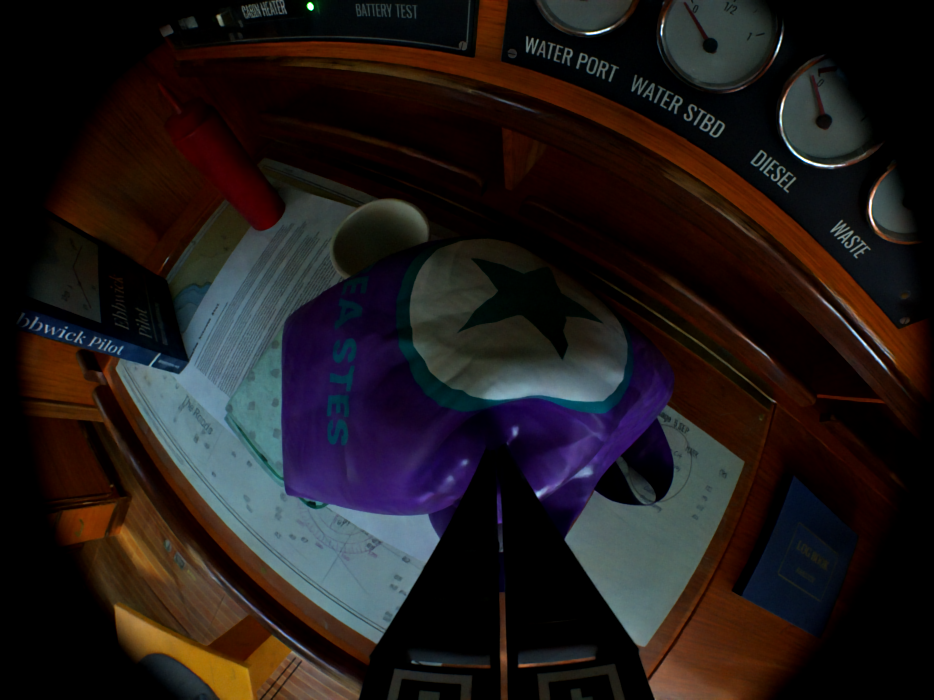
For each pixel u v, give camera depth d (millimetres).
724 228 126
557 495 226
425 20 112
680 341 289
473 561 87
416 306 160
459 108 154
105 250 198
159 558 865
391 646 54
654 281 291
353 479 148
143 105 203
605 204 334
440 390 129
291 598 218
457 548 87
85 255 166
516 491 124
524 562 86
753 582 202
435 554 84
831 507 230
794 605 187
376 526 241
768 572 203
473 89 139
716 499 245
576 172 348
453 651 60
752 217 117
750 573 208
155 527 907
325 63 155
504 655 208
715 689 178
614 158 135
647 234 324
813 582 192
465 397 123
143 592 799
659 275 280
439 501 152
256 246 316
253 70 179
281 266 307
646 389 177
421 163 327
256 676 329
